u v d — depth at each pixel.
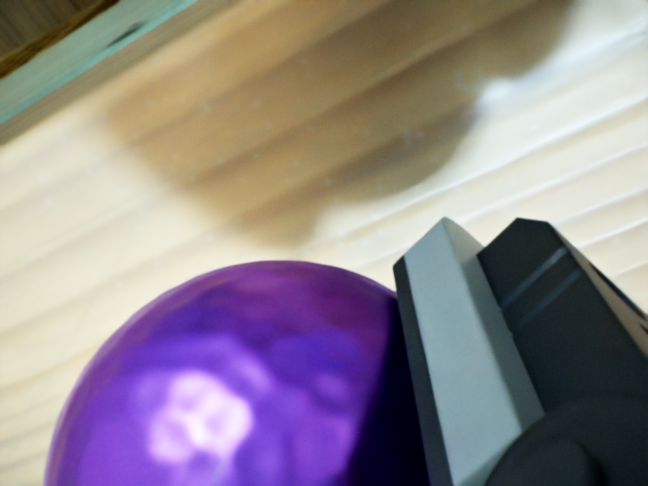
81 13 0.890
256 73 0.121
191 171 0.133
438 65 0.116
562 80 0.115
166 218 0.139
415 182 0.128
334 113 0.123
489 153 0.123
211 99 0.125
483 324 0.055
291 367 0.061
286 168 0.130
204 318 0.065
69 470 0.064
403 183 0.128
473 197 0.128
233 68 0.121
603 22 0.110
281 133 0.126
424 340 0.060
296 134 0.126
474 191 0.127
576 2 0.109
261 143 0.128
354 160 0.127
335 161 0.128
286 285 0.068
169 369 0.062
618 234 0.128
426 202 0.130
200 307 0.067
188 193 0.135
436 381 0.054
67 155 0.134
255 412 0.059
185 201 0.136
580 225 0.128
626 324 0.051
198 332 0.064
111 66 0.137
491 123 0.120
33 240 0.146
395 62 0.117
